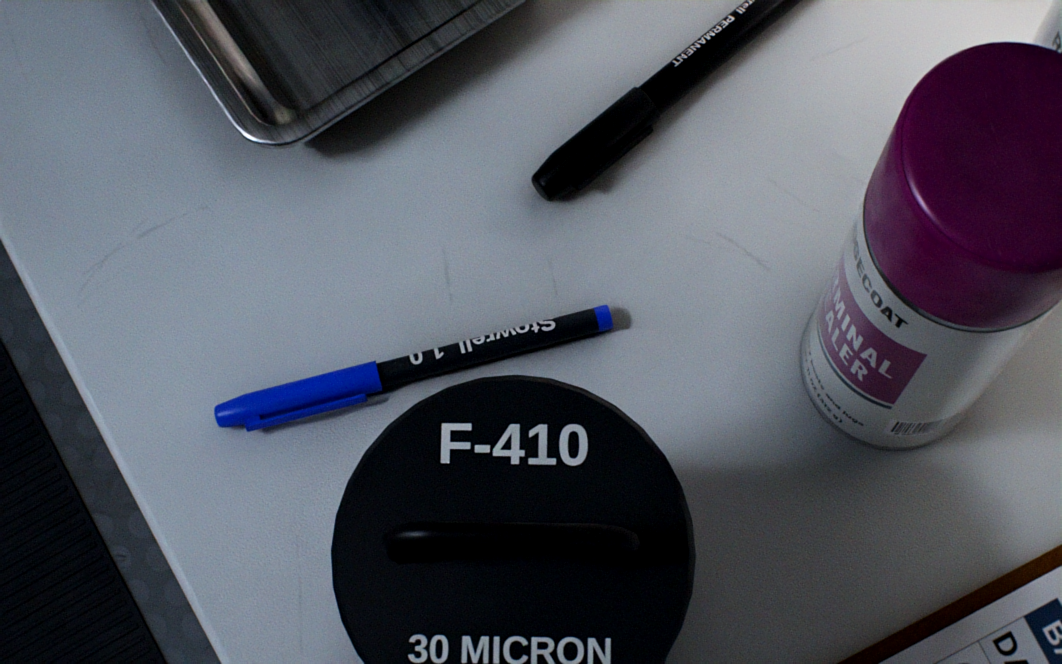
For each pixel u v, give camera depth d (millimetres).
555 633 514
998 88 475
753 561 644
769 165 684
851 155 685
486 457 528
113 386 667
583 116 691
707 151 686
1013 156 470
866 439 647
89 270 679
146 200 686
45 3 710
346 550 522
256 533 651
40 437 1548
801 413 658
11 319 1580
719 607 640
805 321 667
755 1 689
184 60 702
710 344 666
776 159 685
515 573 519
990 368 559
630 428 530
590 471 526
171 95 698
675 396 661
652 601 516
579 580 518
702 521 648
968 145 472
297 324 672
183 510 654
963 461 652
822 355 620
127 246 682
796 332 666
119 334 672
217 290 676
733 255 675
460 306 672
